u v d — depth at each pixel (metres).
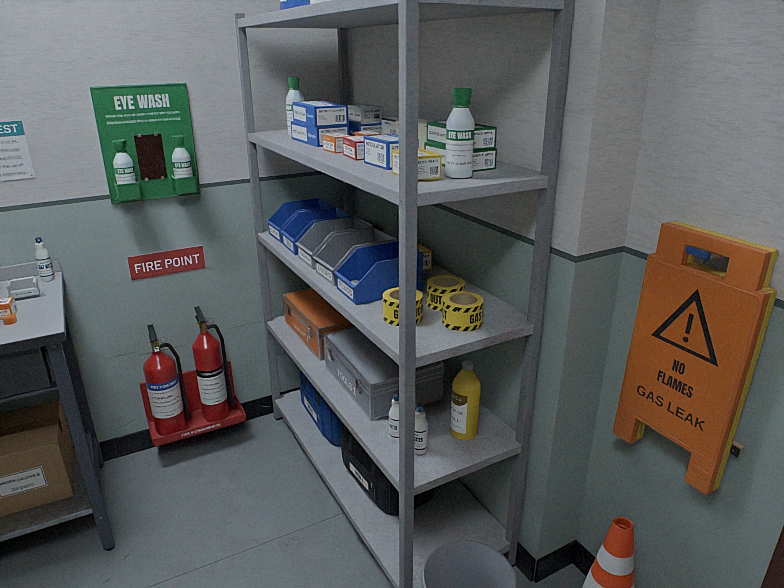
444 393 2.046
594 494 1.854
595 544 1.894
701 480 1.394
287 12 1.667
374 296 1.762
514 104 1.573
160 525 2.176
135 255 2.301
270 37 2.267
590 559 1.912
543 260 1.543
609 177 1.443
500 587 1.702
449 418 1.907
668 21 1.317
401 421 1.514
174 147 2.183
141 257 2.313
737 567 1.431
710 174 1.304
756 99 1.180
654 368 1.466
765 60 1.149
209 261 2.458
